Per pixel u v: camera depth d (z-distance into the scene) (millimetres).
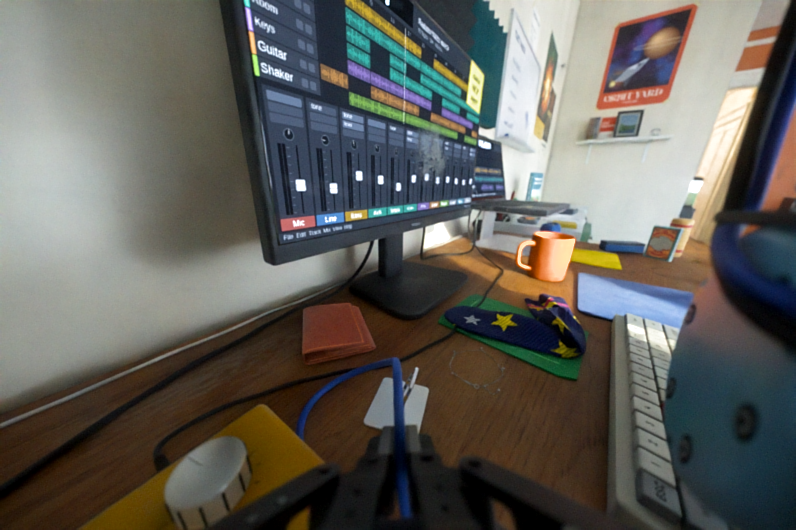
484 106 881
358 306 416
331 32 251
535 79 1419
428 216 486
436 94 420
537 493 77
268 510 75
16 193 216
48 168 226
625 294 470
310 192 269
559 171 2412
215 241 341
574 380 267
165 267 305
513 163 1462
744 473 54
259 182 229
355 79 285
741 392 61
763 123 87
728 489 58
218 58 304
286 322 366
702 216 4514
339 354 294
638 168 2082
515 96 1199
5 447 193
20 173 215
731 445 59
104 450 192
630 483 158
